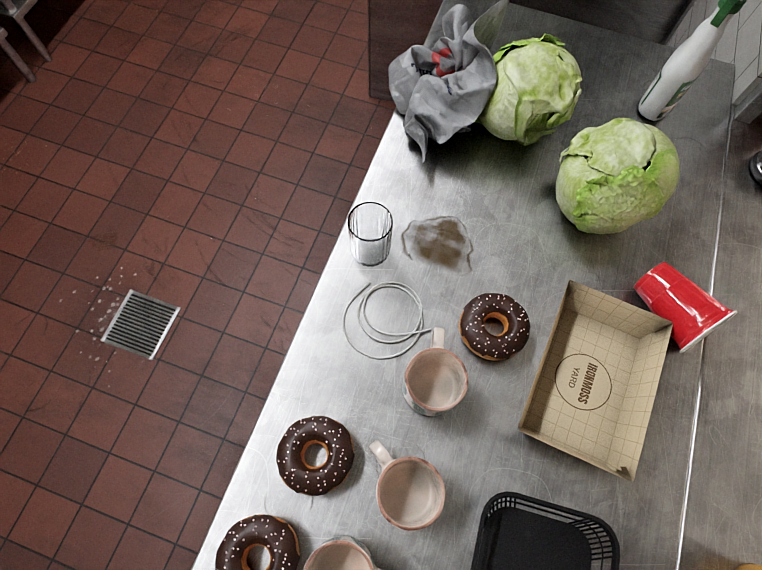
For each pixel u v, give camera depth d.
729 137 0.923
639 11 1.505
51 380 1.666
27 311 1.753
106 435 1.605
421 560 0.654
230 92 2.135
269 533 0.625
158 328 1.739
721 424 0.728
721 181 0.886
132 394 1.655
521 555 0.655
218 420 1.631
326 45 2.247
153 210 1.914
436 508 0.628
